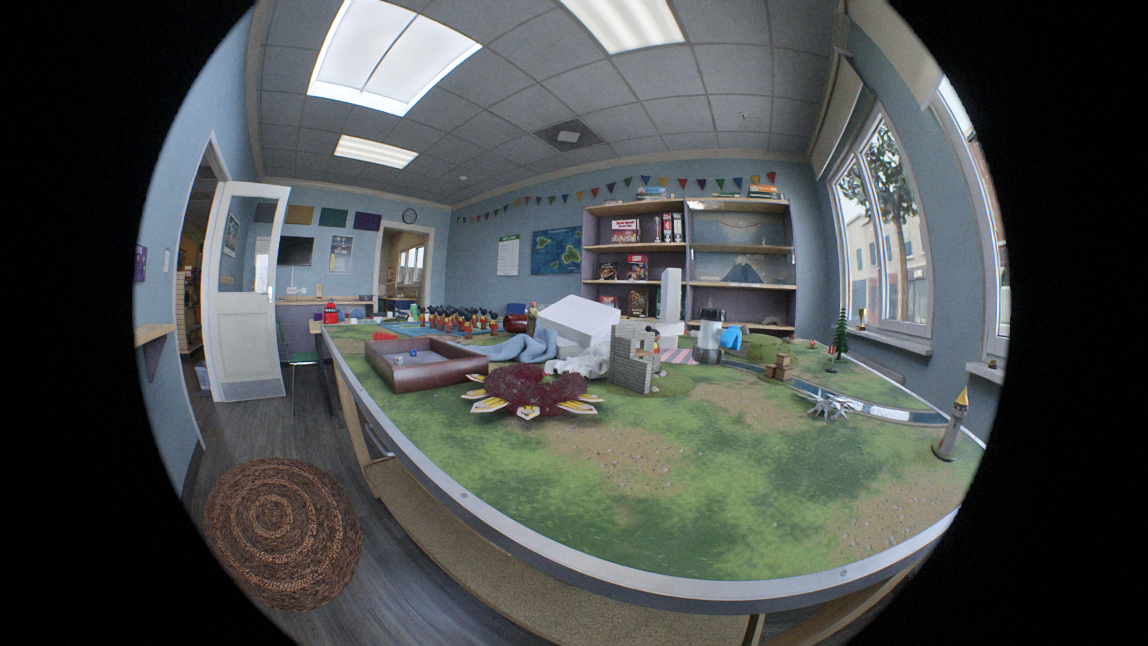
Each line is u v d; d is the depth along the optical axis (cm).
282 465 53.0
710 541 9.9
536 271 366.2
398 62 105.2
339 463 90.5
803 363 50.2
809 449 16.2
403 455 19.4
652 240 283.5
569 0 68.8
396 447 20.3
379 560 40.0
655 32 90.4
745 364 56.7
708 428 27.4
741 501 13.0
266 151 90.2
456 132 223.4
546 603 33.8
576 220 335.0
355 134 166.3
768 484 13.8
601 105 189.9
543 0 68.0
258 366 99.0
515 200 386.8
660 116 194.8
